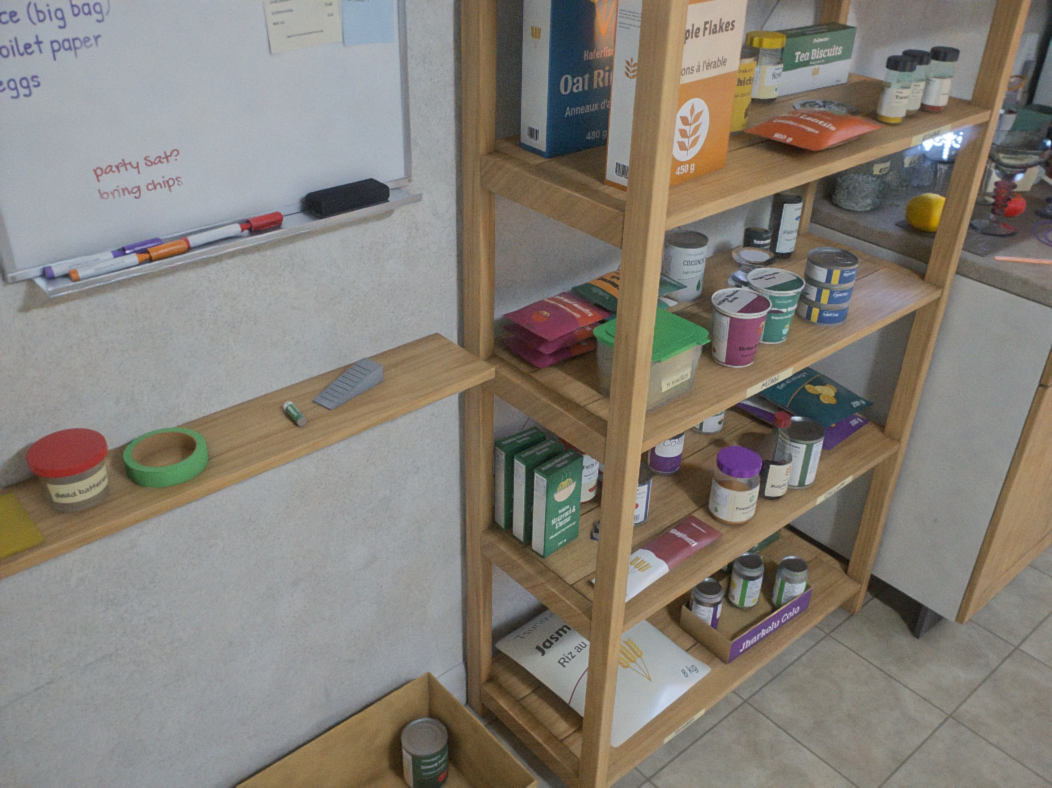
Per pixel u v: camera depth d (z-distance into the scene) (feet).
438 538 5.859
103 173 3.625
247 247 4.189
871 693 6.906
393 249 4.719
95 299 3.839
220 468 4.052
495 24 4.316
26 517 3.728
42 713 4.486
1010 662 7.193
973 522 6.668
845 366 7.050
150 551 4.511
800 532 8.416
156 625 4.714
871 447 6.647
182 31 3.601
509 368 5.088
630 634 6.339
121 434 4.161
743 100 4.863
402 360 4.864
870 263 6.383
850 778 6.296
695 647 6.797
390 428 5.208
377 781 6.169
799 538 7.840
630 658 6.184
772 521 5.932
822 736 6.575
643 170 3.809
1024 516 6.980
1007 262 6.044
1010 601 7.749
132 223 3.777
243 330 4.348
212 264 4.112
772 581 7.352
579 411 4.749
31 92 3.350
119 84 3.531
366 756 6.043
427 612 6.089
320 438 4.265
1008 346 6.064
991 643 7.352
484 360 5.154
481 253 4.839
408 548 5.714
